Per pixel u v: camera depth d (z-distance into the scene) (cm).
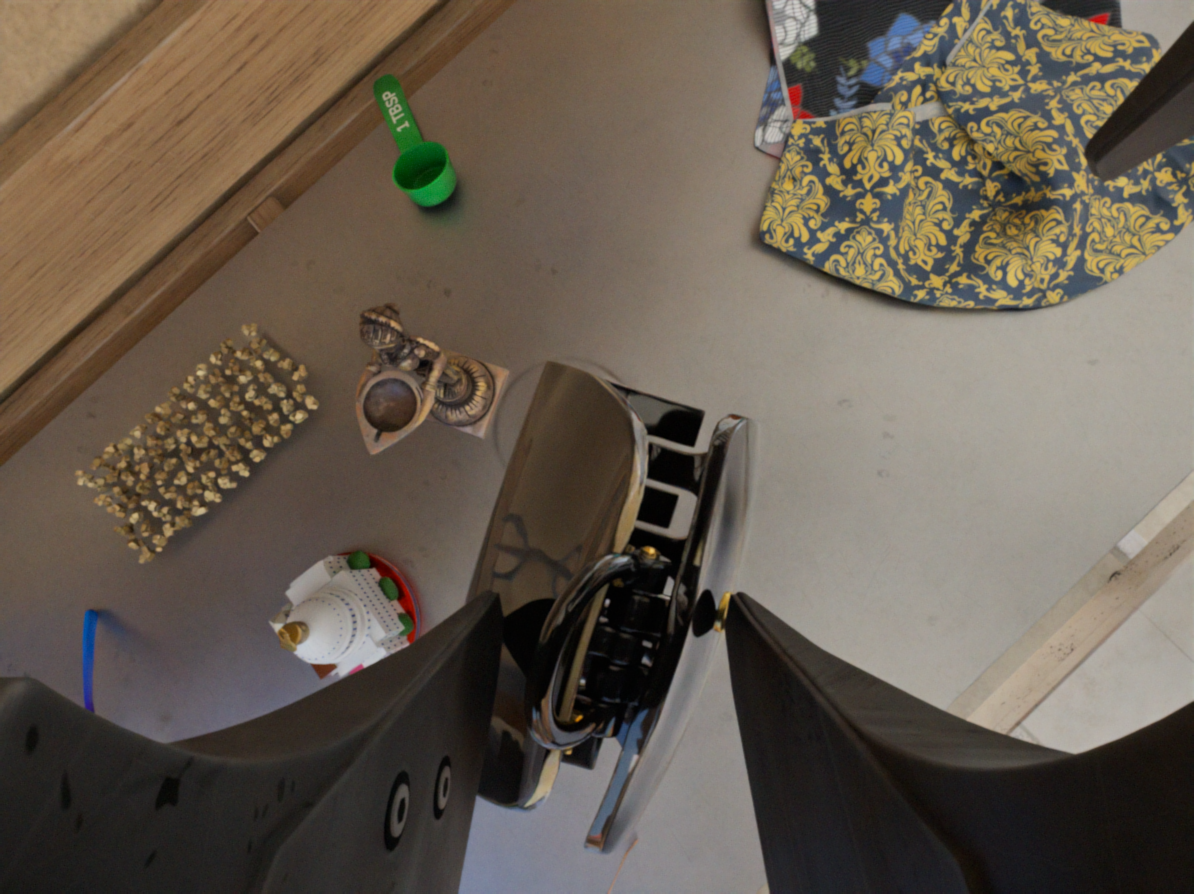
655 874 41.9
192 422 47.8
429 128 49.2
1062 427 43.3
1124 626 41.3
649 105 48.1
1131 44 43.0
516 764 13.9
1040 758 6.3
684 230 46.8
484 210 48.1
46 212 41.6
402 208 48.6
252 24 41.9
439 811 10.2
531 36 49.5
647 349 46.0
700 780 42.3
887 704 8.4
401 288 47.8
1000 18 44.8
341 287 48.2
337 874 6.8
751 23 48.3
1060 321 44.1
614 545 12.3
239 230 53.2
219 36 41.0
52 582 47.2
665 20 48.8
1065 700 41.1
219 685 45.4
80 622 46.7
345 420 47.0
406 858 8.9
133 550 47.0
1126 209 43.1
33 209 40.9
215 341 48.4
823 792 8.6
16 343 46.9
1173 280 43.9
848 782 7.8
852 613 42.9
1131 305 43.9
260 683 45.2
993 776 5.1
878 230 42.9
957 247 44.3
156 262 54.4
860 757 7.4
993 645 42.0
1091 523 42.4
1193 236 44.1
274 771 5.7
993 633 42.1
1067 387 43.6
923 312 44.8
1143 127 9.0
